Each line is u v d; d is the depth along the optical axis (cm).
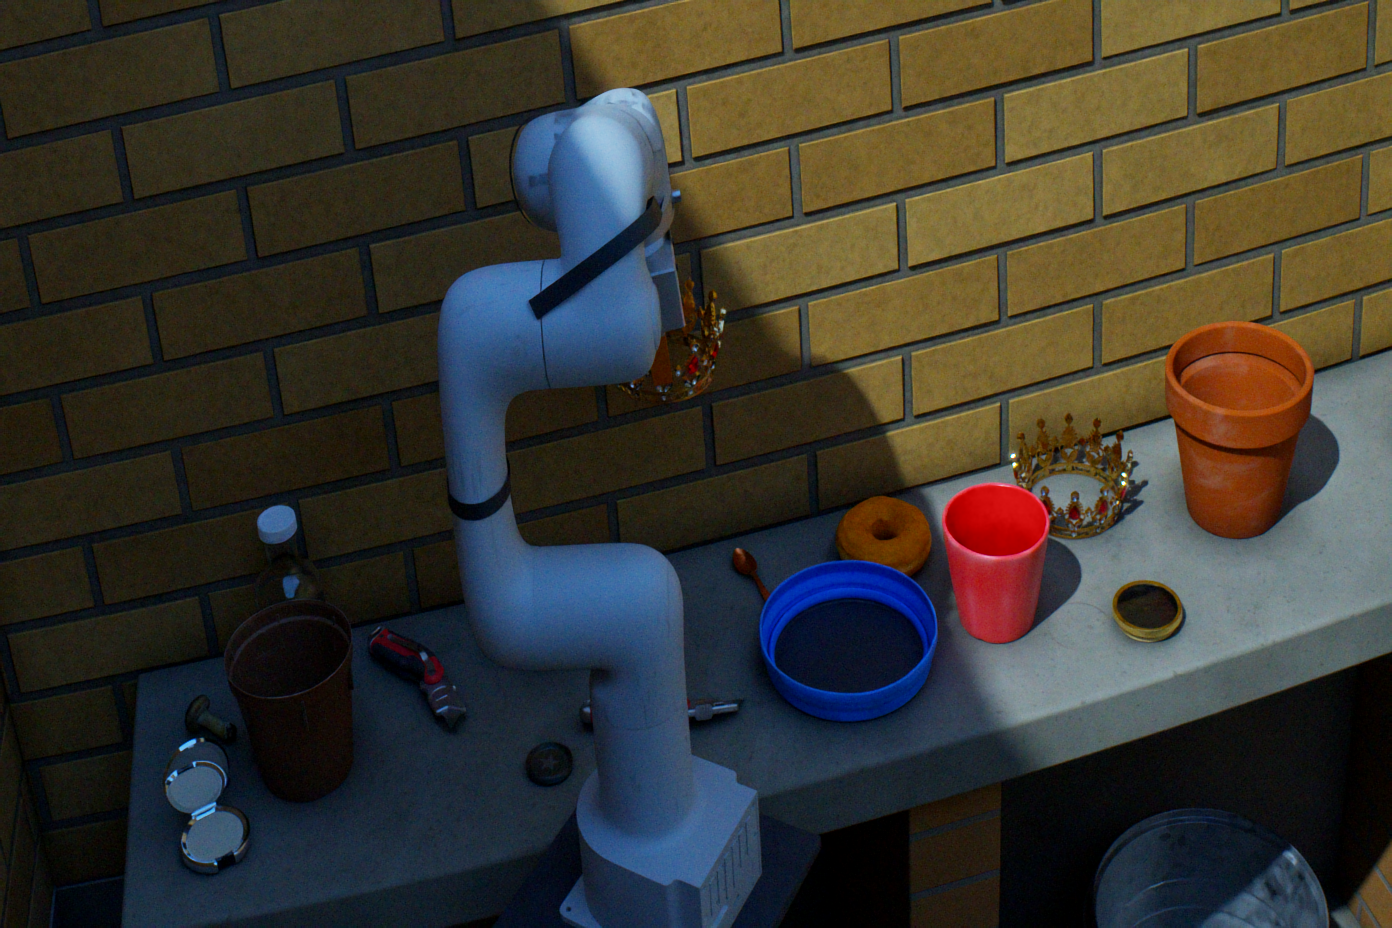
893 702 159.4
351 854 158.5
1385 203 183.2
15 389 176.9
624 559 133.3
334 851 159.2
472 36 170.6
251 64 169.5
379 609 186.6
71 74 168.5
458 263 176.4
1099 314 184.0
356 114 171.6
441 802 162.1
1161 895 196.7
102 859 193.1
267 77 170.0
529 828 157.2
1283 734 201.9
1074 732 156.2
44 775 189.7
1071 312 183.4
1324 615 156.3
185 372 177.6
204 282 175.2
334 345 178.0
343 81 170.9
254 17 168.3
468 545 132.7
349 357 178.4
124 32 168.1
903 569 173.5
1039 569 161.8
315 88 170.6
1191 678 155.8
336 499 182.6
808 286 180.0
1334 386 184.9
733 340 181.0
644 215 127.5
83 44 168.1
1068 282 182.4
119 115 170.3
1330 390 184.5
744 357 181.7
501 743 167.4
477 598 133.5
